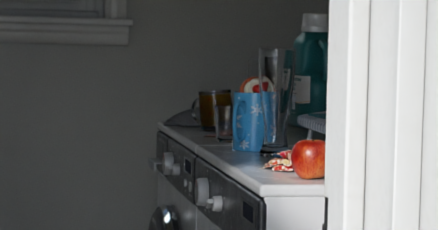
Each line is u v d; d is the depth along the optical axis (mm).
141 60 4047
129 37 4030
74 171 4033
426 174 514
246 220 2119
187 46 4078
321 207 2050
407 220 521
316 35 3241
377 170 602
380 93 597
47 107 3992
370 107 613
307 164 2094
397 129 516
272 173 2190
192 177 2719
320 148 2097
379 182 599
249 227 2098
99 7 4068
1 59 3942
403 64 513
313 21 3245
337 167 631
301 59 3236
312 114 2514
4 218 3996
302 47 3236
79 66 4002
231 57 4116
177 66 4077
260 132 2571
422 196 519
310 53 3230
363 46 613
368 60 615
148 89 4062
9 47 3944
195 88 4099
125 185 4077
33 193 4010
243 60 4127
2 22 3901
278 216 2034
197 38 4083
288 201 2035
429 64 511
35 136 3992
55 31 3959
